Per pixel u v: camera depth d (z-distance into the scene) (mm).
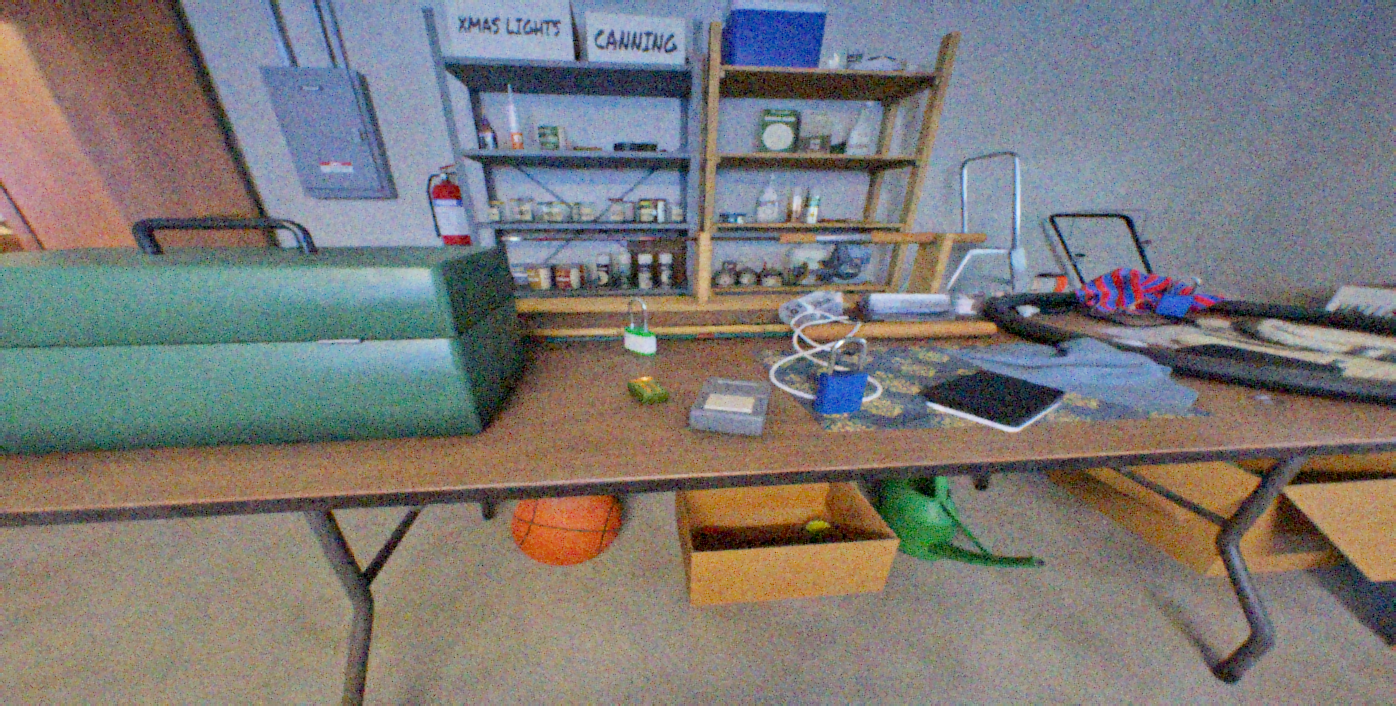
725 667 794
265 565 1020
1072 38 2144
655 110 2121
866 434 393
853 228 2481
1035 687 762
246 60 1891
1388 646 837
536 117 2089
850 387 418
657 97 2097
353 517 1182
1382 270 2239
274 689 755
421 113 2039
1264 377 488
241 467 339
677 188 2295
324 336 332
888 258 2584
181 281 305
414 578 985
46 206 1972
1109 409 443
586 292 2085
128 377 333
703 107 2070
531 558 959
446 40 1923
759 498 1189
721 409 392
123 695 745
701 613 901
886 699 743
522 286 2184
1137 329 749
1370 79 2247
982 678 777
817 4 1711
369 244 2282
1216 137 2434
